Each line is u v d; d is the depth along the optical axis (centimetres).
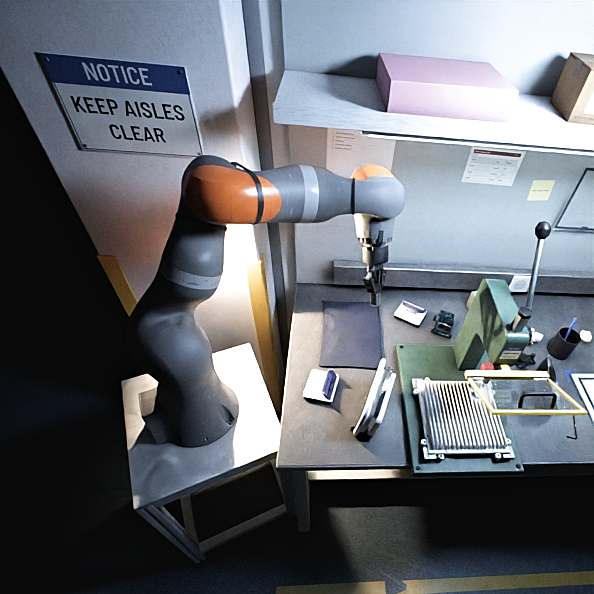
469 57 102.6
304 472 118.9
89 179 103.6
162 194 107.9
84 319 239.6
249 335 154.9
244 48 98.2
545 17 97.1
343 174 124.9
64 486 174.9
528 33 99.4
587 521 188.3
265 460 121.0
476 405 117.6
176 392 98.1
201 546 152.9
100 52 82.9
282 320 178.8
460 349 130.7
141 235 117.4
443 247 149.4
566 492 197.0
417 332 146.9
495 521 183.9
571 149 95.9
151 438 118.2
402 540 174.2
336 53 100.2
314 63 101.6
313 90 93.7
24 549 157.6
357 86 99.2
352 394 125.5
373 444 114.6
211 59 85.0
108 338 231.9
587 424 127.1
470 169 126.1
